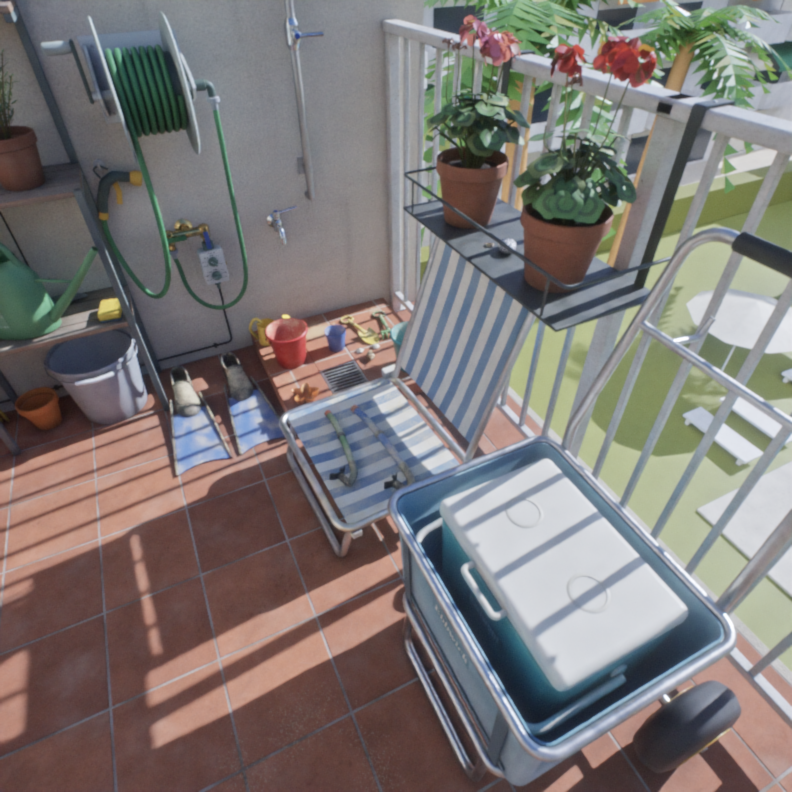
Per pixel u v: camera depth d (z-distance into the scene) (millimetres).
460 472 1104
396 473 1458
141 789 1096
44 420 1853
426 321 1619
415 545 968
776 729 1160
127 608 1390
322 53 1709
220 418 1924
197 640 1324
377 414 1690
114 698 1227
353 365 2044
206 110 1664
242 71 1643
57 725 1187
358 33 1719
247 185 1856
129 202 1727
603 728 744
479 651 833
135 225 1777
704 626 889
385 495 1443
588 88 1052
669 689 781
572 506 1011
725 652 818
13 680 1260
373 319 2275
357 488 1466
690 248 845
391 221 2147
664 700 1094
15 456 1799
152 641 1324
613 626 838
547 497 1028
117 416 1894
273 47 1640
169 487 1689
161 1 1460
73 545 1535
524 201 970
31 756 1143
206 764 1127
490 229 1288
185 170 1742
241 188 1853
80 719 1195
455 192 1228
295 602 1395
